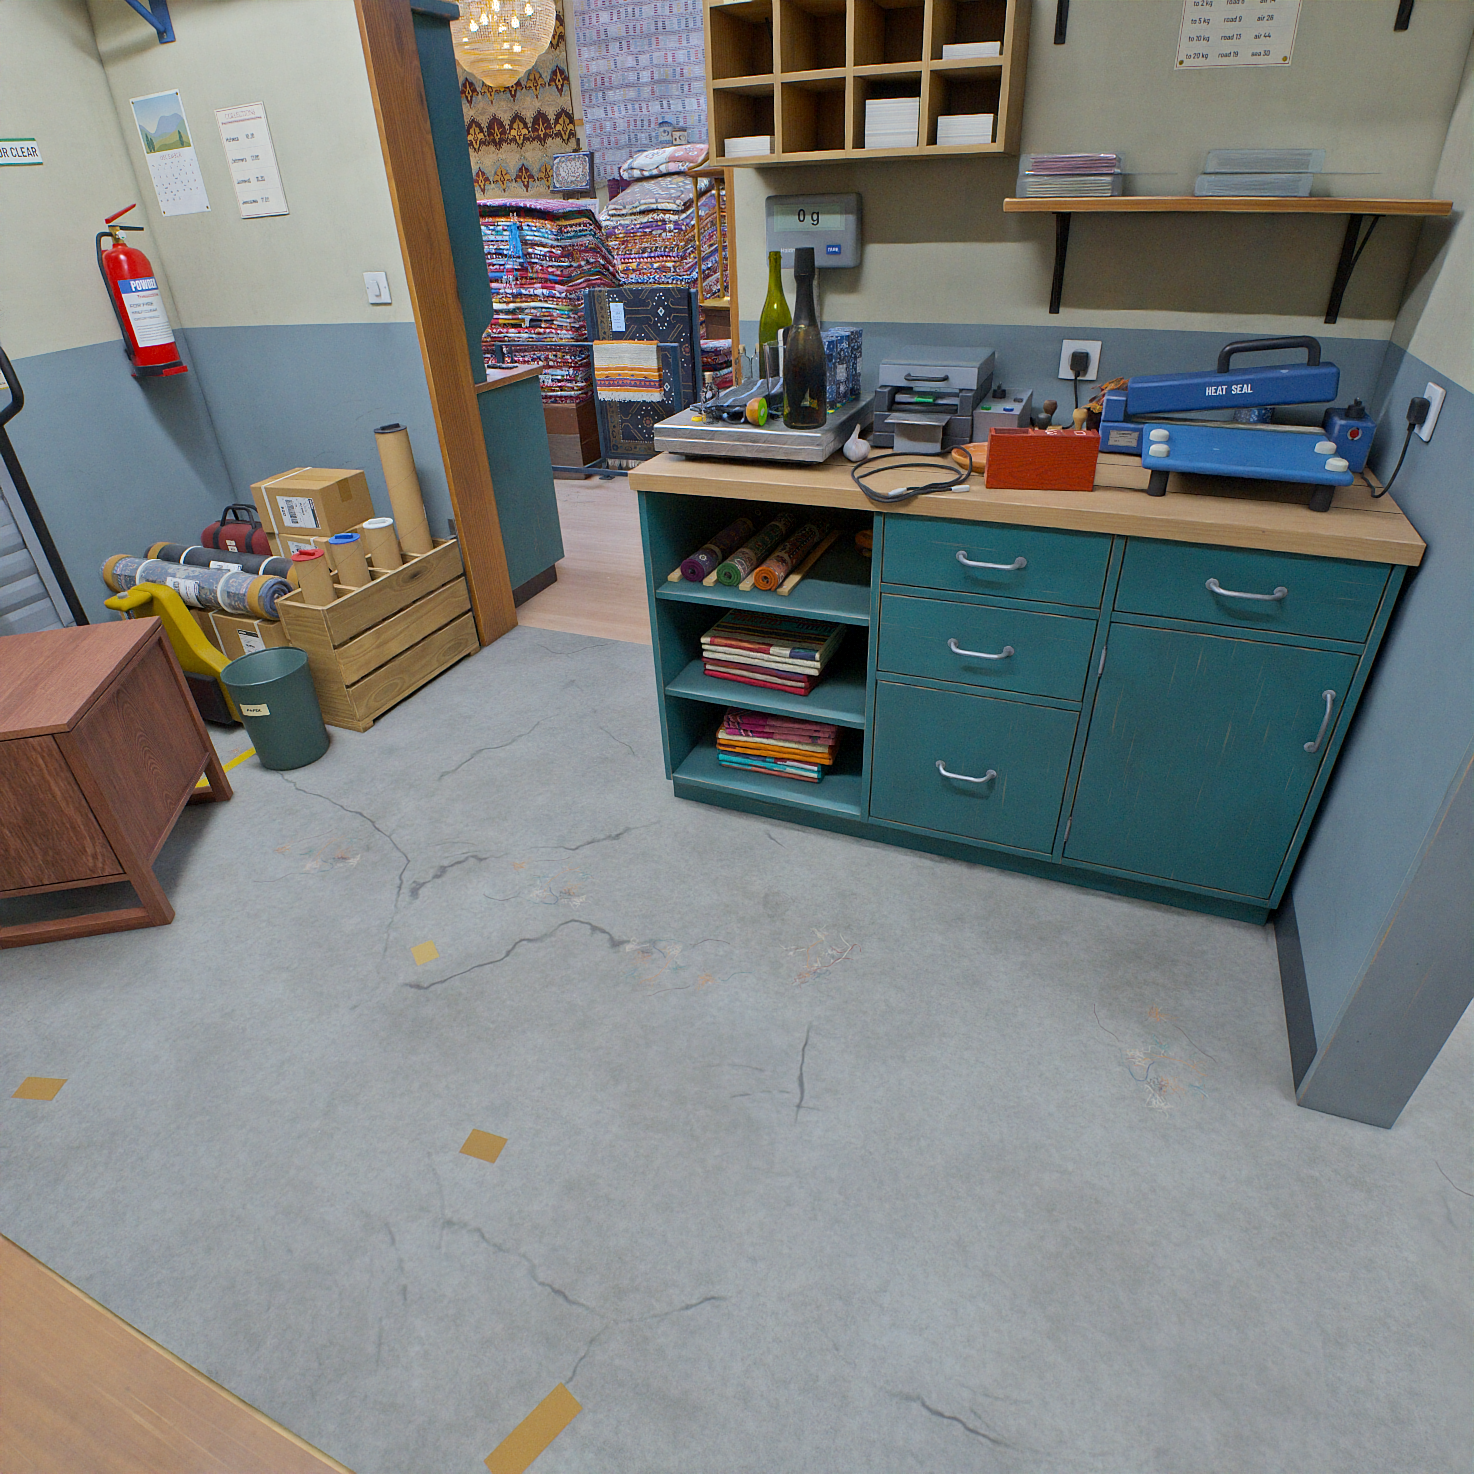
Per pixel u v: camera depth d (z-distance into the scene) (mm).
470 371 2798
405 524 2783
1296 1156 1377
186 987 1790
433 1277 1277
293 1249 1315
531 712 2724
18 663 1911
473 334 2890
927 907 1918
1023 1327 1186
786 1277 1262
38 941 1903
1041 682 1704
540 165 10762
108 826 1795
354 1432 1101
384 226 2443
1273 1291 1202
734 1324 1209
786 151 1767
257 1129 1499
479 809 2297
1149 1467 1034
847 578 1975
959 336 2015
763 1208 1355
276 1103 1544
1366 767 1442
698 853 2109
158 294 2696
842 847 2106
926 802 1958
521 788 2372
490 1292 1256
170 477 3011
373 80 2232
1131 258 1801
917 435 1817
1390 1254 1232
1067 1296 1218
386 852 2156
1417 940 1217
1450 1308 1160
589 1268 1283
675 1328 1207
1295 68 1536
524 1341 1197
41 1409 462
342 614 2497
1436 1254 1225
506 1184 1403
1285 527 1390
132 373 2816
